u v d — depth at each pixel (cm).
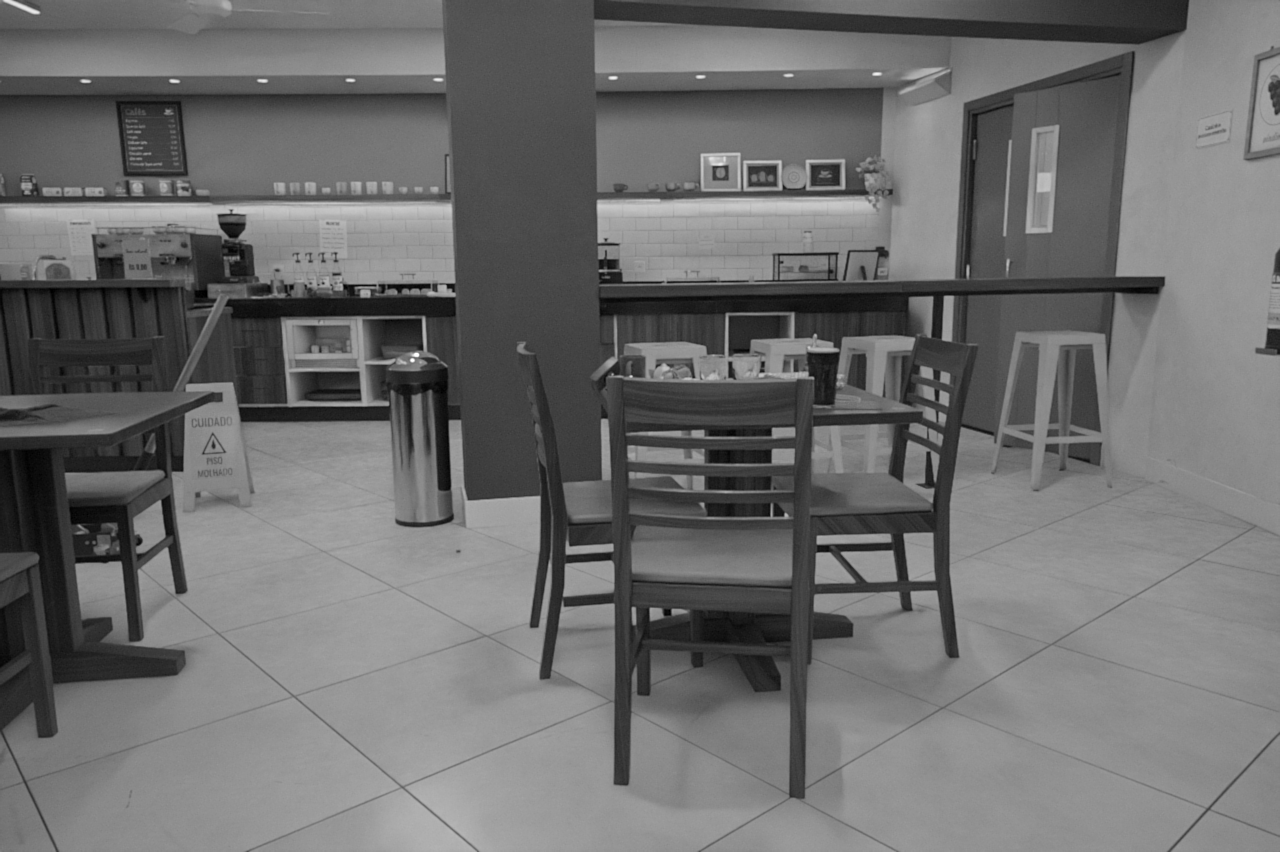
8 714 237.2
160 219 734.6
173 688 255.9
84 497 278.9
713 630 278.3
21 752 223.4
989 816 192.8
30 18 618.0
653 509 257.4
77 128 723.5
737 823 190.8
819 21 424.4
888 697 245.4
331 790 204.7
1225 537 385.3
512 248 394.7
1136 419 494.1
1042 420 462.4
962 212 635.0
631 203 729.6
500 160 387.7
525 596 323.3
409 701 246.0
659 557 214.8
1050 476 497.2
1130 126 488.8
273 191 730.2
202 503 458.4
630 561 202.7
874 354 435.3
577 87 390.2
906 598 306.0
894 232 726.8
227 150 725.3
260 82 673.0
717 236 733.4
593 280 405.0
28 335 515.7
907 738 224.3
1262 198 397.6
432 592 328.4
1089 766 211.7
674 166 724.6
